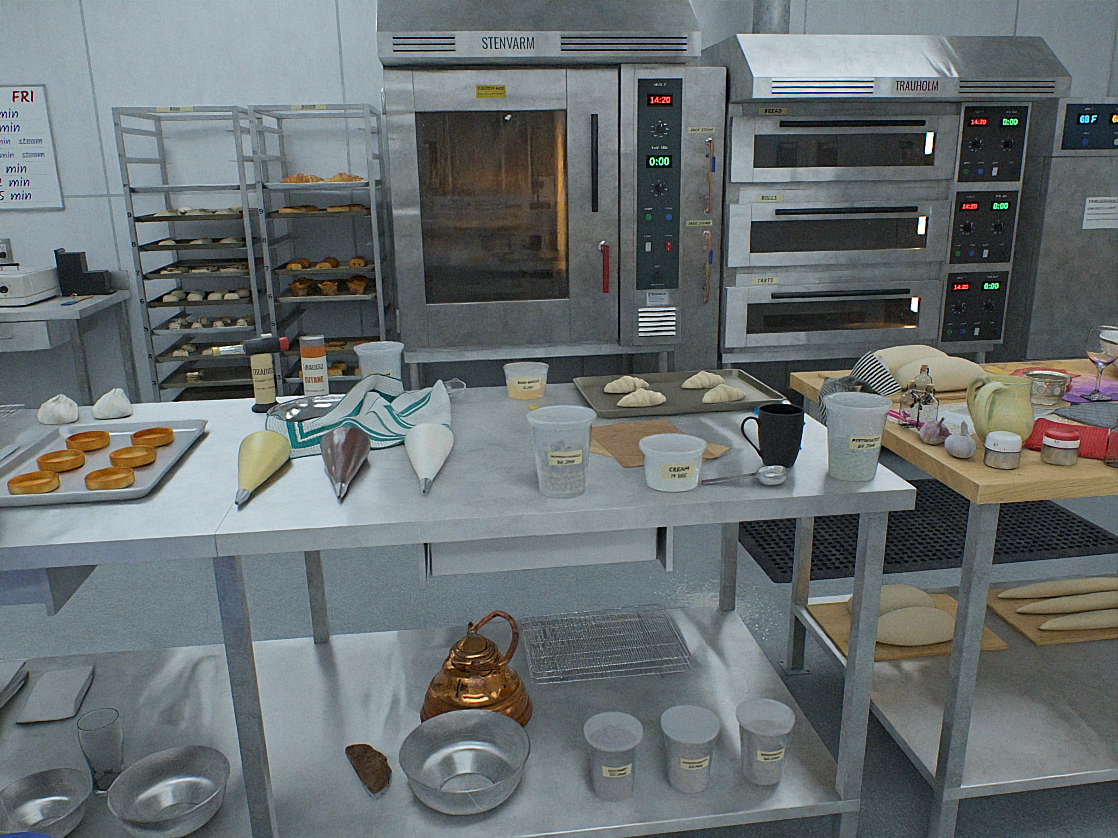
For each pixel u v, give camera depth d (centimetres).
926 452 174.4
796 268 405.1
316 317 476.7
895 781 214.1
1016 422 169.9
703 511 151.2
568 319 384.9
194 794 179.8
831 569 324.0
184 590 319.1
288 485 162.5
